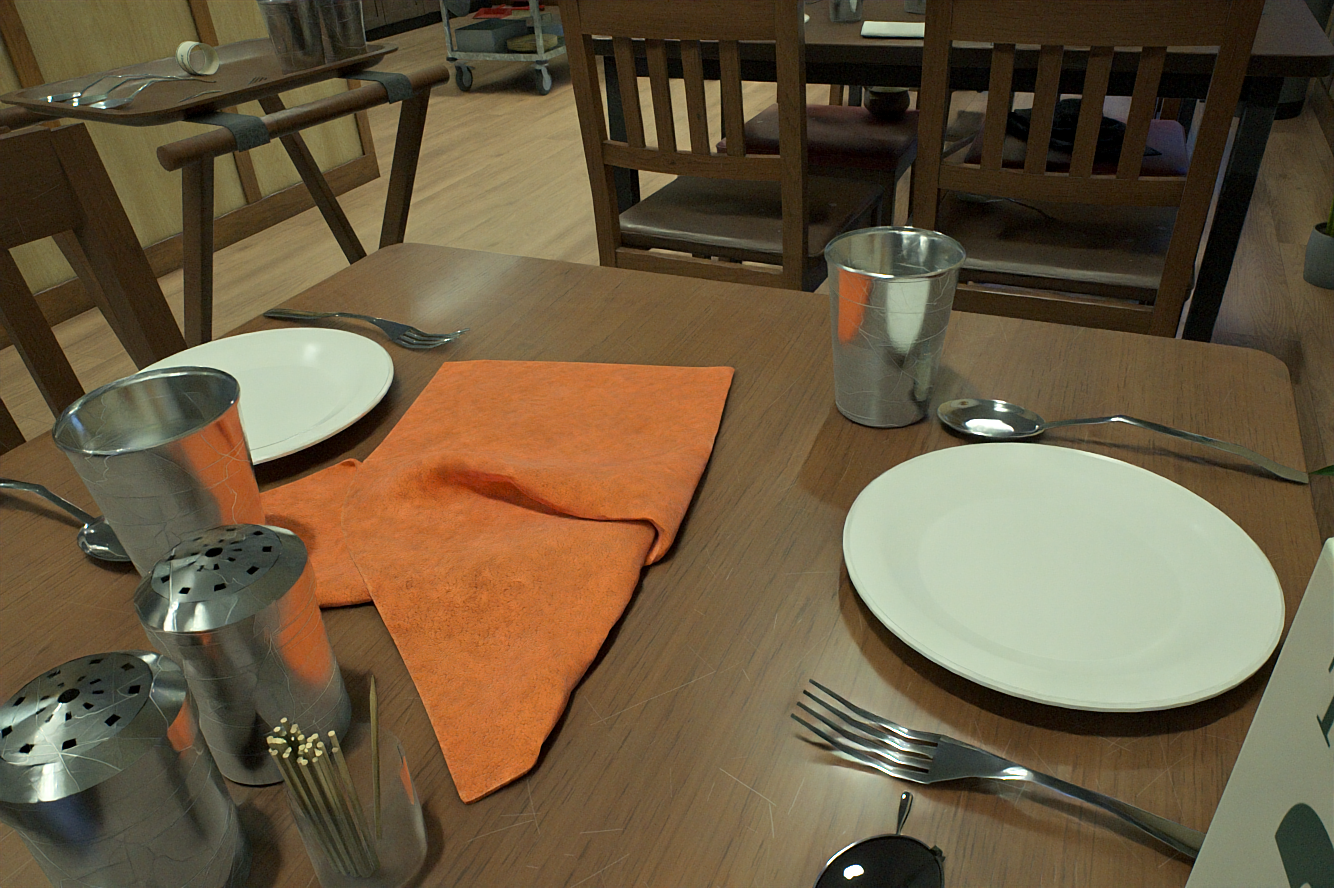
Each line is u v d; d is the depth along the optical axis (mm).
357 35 1288
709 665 397
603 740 367
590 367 621
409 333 681
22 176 754
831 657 397
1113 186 1309
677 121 4182
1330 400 1949
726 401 582
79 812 262
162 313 858
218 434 403
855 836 326
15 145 744
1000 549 441
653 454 524
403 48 6180
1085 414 547
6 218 753
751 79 1682
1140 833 321
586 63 1522
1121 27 1181
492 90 4936
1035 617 402
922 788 341
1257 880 135
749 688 385
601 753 361
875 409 538
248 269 2920
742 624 416
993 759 336
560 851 327
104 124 2668
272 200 3239
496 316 707
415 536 471
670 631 415
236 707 333
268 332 664
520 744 358
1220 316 2297
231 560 363
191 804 291
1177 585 414
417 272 791
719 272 1647
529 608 418
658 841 328
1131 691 352
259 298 2719
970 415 549
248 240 3148
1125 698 349
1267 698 138
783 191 1501
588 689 389
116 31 2650
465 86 4929
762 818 334
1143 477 465
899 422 542
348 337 651
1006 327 647
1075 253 1491
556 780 352
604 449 536
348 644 419
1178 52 1356
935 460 487
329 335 656
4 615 448
